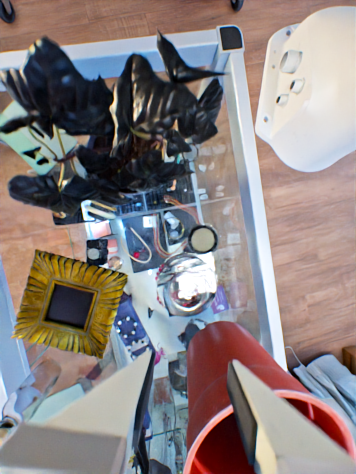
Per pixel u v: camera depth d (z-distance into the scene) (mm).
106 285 290
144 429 574
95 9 1085
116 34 1103
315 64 225
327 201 1284
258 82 1190
